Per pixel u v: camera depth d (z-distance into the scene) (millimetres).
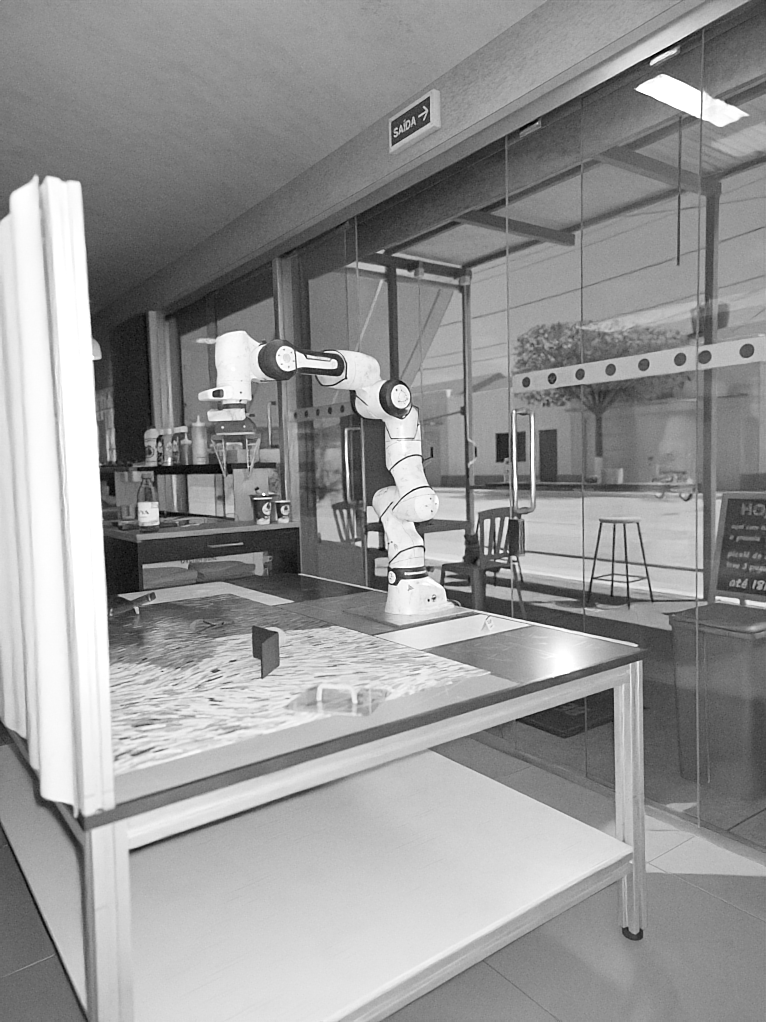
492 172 3030
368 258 7137
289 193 3930
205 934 1485
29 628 1144
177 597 2654
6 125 3259
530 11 2529
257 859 1753
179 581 3397
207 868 1722
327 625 2112
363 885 1633
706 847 2205
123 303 6347
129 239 4843
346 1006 1281
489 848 1772
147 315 5876
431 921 1502
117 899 1036
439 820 1913
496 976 1681
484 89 2727
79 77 2876
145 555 3162
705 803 2478
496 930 1496
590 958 1734
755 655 2433
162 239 4854
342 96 3050
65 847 1844
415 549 2204
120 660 1794
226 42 2657
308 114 3195
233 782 1123
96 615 992
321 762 1229
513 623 2077
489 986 1650
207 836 1869
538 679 1544
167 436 4596
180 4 2445
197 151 3537
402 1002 1354
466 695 1450
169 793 1063
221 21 2537
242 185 3964
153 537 3169
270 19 2530
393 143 3117
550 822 1890
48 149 3497
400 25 2581
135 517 5169
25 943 1857
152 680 1615
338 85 2963
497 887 1613
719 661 2508
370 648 1835
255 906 1570
